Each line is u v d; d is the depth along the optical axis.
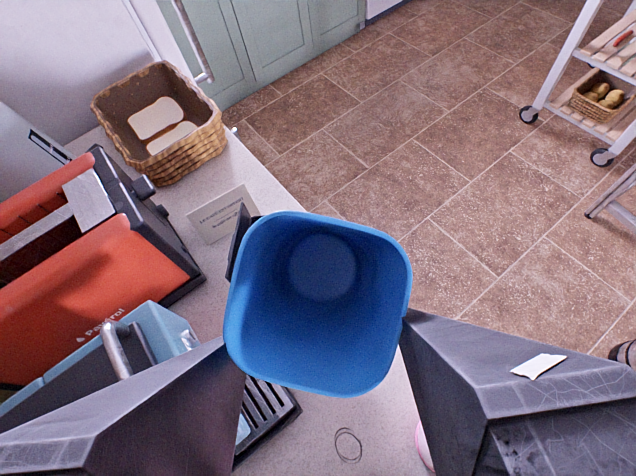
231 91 1.983
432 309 1.378
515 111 1.850
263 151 1.903
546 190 1.588
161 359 0.261
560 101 1.612
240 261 0.120
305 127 1.959
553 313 1.318
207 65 0.885
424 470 0.391
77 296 0.385
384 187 1.696
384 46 2.253
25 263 0.394
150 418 0.072
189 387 0.090
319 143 1.887
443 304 1.383
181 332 0.304
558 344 1.261
